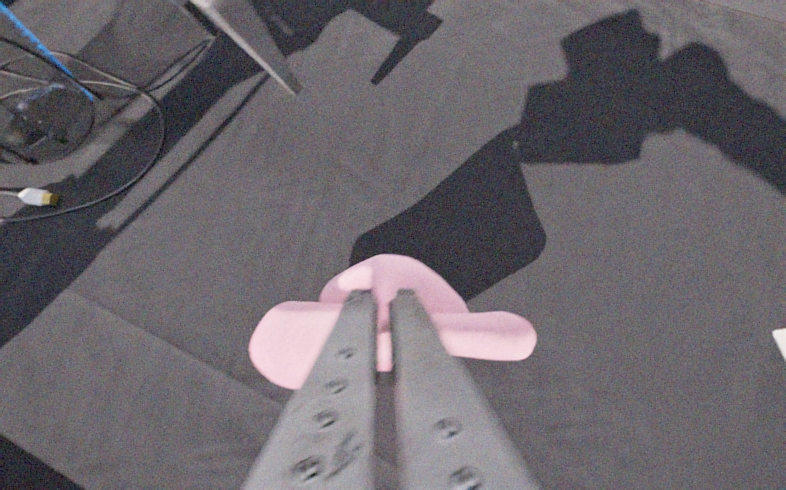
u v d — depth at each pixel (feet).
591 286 0.973
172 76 1.244
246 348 0.945
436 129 1.147
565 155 1.104
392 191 1.081
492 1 1.318
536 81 1.197
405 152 1.123
